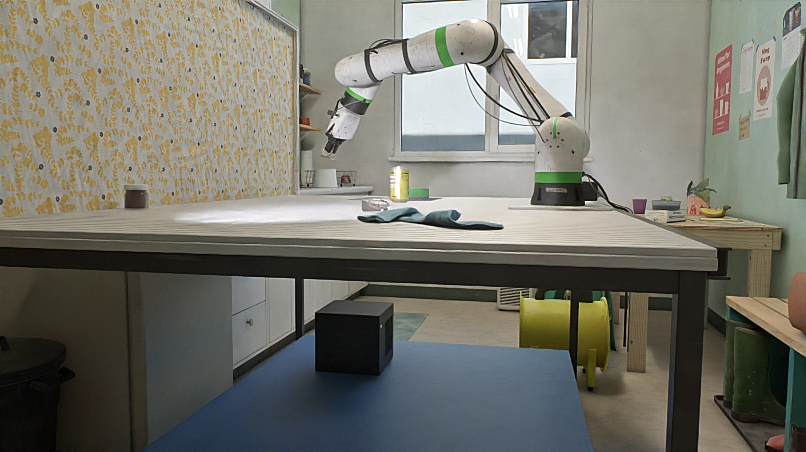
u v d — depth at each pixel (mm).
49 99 1390
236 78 2281
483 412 1973
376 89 2183
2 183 1270
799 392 2027
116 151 1622
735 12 3796
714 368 3189
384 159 4952
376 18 4878
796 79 2577
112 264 968
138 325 1994
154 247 939
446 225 1081
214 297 2429
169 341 2135
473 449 1704
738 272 3628
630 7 4470
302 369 2401
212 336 2421
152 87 1772
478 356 2590
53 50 1398
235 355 2819
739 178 3651
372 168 4979
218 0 2135
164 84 1830
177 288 2176
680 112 4453
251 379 2278
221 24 2160
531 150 4702
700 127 4432
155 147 1793
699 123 4431
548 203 1748
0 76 1259
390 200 2275
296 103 2837
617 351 3493
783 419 2432
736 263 3668
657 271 807
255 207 1730
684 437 817
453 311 4508
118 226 1064
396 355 2597
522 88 1969
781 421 2433
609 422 2477
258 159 2484
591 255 813
